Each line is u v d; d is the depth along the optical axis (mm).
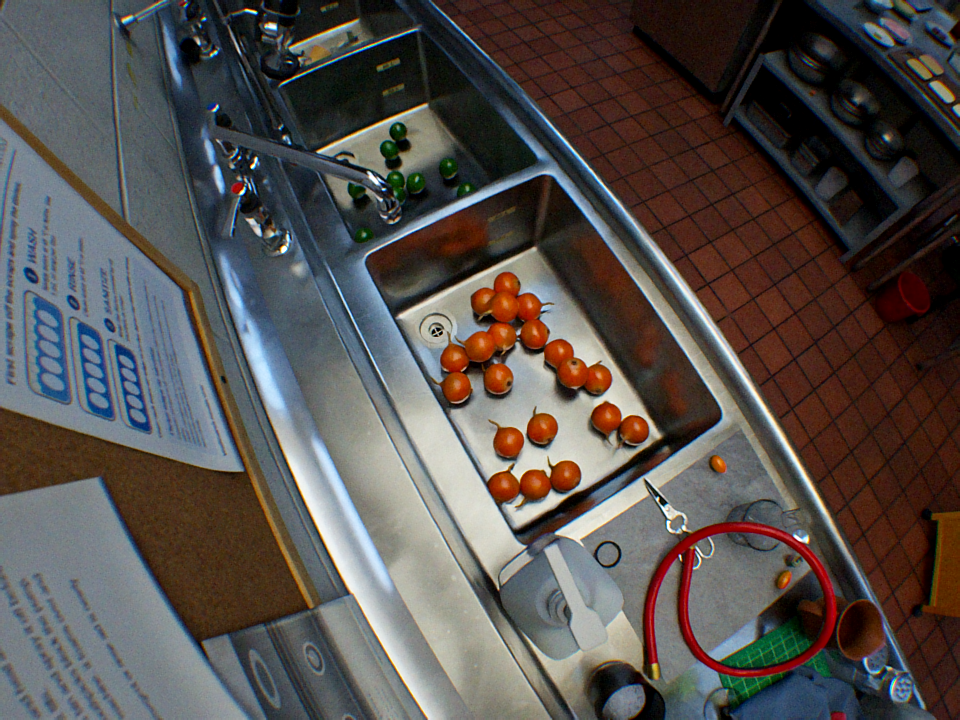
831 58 1640
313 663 306
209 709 180
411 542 537
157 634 181
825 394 1750
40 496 154
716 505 777
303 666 290
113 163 392
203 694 183
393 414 784
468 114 1233
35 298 201
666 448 976
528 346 1156
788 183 2097
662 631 711
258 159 715
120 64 503
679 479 793
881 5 1264
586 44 2402
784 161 1995
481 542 766
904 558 1518
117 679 142
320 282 698
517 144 1065
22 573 126
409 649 485
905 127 1683
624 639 711
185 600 218
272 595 317
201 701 179
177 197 572
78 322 237
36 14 290
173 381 339
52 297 218
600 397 1156
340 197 1347
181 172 637
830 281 1920
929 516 1526
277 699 236
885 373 1777
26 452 157
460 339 1206
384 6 1334
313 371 602
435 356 1192
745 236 1985
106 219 317
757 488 784
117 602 168
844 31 1303
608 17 2506
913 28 1323
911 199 1506
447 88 1263
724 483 788
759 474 792
